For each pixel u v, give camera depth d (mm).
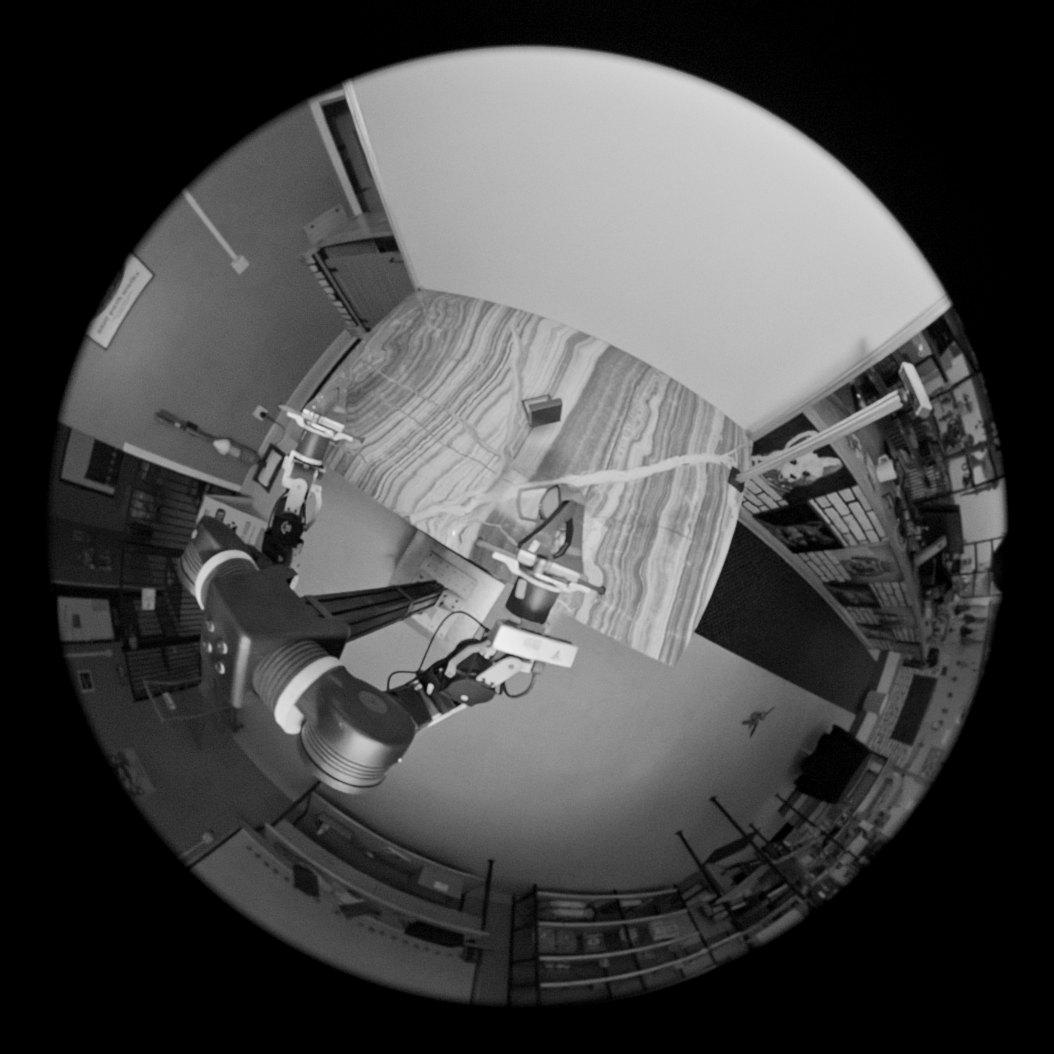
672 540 599
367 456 631
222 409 894
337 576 1352
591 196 259
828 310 174
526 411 619
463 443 633
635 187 201
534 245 445
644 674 1276
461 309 707
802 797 778
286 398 1384
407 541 1381
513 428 638
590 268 458
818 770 702
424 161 198
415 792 1141
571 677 1280
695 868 857
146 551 561
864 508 563
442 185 285
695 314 431
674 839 1009
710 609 1318
